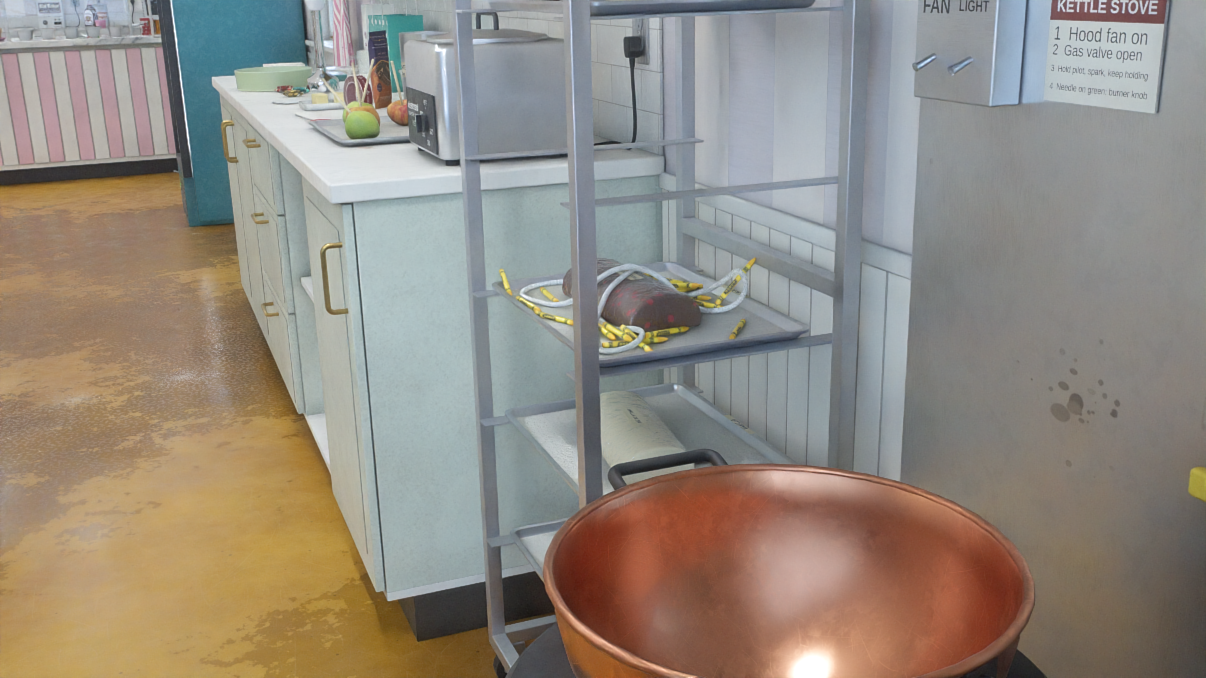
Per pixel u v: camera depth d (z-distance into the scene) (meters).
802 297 1.811
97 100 7.792
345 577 2.567
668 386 2.091
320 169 2.164
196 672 2.227
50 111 7.707
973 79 1.303
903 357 1.584
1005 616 1.058
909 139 1.520
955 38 1.322
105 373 3.953
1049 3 1.238
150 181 7.764
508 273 2.178
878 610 1.212
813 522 1.257
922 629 1.171
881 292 1.614
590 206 1.424
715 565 1.260
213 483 3.065
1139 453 1.202
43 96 7.669
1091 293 1.235
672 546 1.248
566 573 1.120
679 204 2.040
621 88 2.360
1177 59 1.097
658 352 1.553
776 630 1.241
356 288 2.083
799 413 1.866
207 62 6.062
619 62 2.353
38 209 6.886
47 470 3.173
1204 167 1.084
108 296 4.927
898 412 1.612
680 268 1.997
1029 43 1.272
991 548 1.099
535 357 2.242
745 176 1.943
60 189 7.544
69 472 3.156
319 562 2.636
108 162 7.926
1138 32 1.129
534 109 2.181
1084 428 1.270
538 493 2.321
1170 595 1.188
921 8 1.371
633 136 2.266
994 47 1.267
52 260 5.598
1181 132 1.103
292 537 2.757
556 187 2.168
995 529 1.101
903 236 1.559
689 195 1.497
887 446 1.647
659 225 2.265
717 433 1.903
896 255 1.559
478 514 2.285
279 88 3.677
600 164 2.177
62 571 2.624
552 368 2.261
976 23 1.287
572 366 2.276
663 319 1.672
